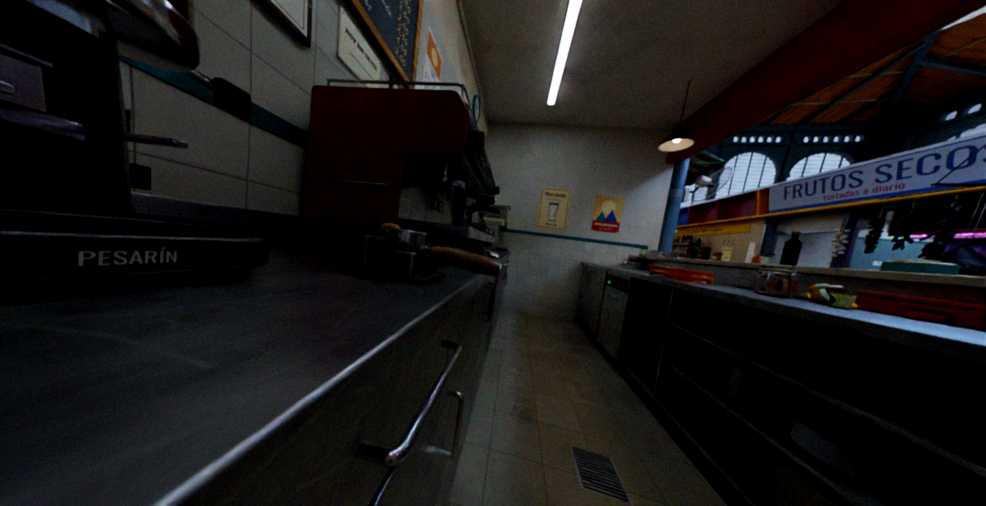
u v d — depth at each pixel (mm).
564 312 3234
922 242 4843
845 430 833
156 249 183
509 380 1603
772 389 1223
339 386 107
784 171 10146
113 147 247
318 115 639
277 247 511
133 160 407
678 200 2918
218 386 94
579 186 3135
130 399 86
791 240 1383
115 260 168
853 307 984
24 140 204
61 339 117
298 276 281
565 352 2183
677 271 1446
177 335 127
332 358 121
